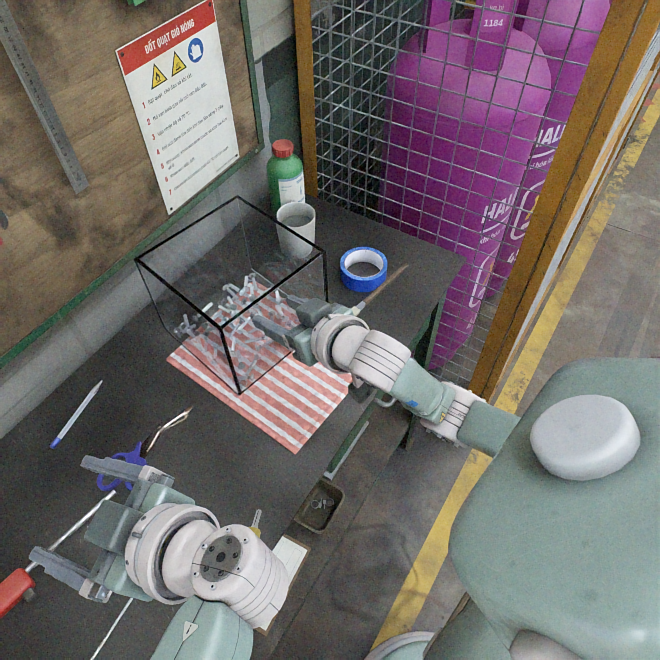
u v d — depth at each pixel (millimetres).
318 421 900
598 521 207
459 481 1709
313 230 1108
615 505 209
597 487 220
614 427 225
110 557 417
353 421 903
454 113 1147
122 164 863
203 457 870
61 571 451
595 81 862
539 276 1191
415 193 1343
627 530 198
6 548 790
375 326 1026
